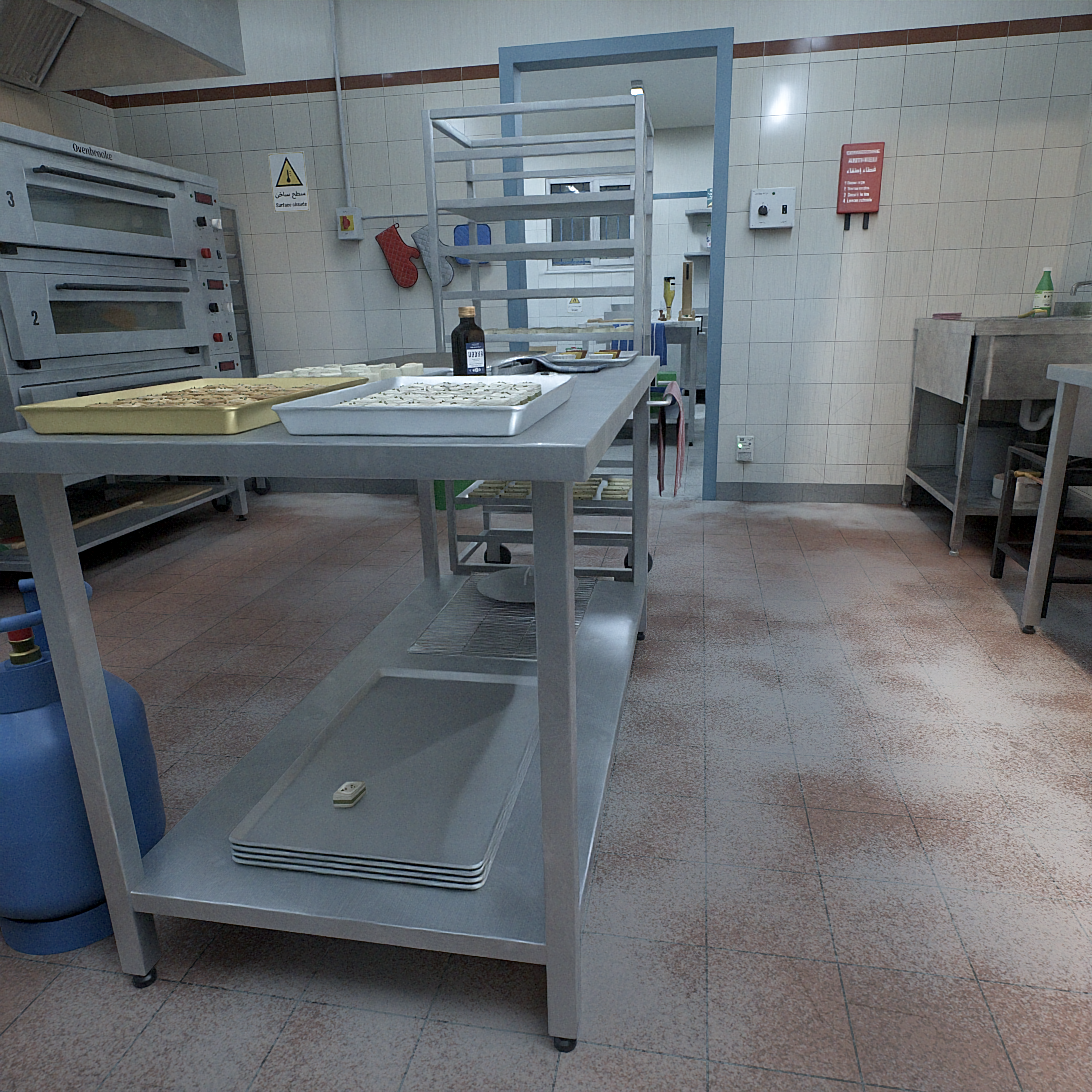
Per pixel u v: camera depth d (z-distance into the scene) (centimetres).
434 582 242.3
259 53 387.9
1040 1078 102.7
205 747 186.7
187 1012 115.6
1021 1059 105.3
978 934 126.2
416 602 226.0
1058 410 219.4
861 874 140.0
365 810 126.2
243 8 383.2
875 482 393.1
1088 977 117.7
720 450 402.6
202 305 342.4
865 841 148.5
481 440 83.6
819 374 383.2
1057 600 264.0
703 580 291.6
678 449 180.2
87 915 127.3
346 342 422.5
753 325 382.3
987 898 133.7
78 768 108.6
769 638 239.6
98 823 110.9
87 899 124.4
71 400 103.4
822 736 184.8
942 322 324.9
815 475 397.5
